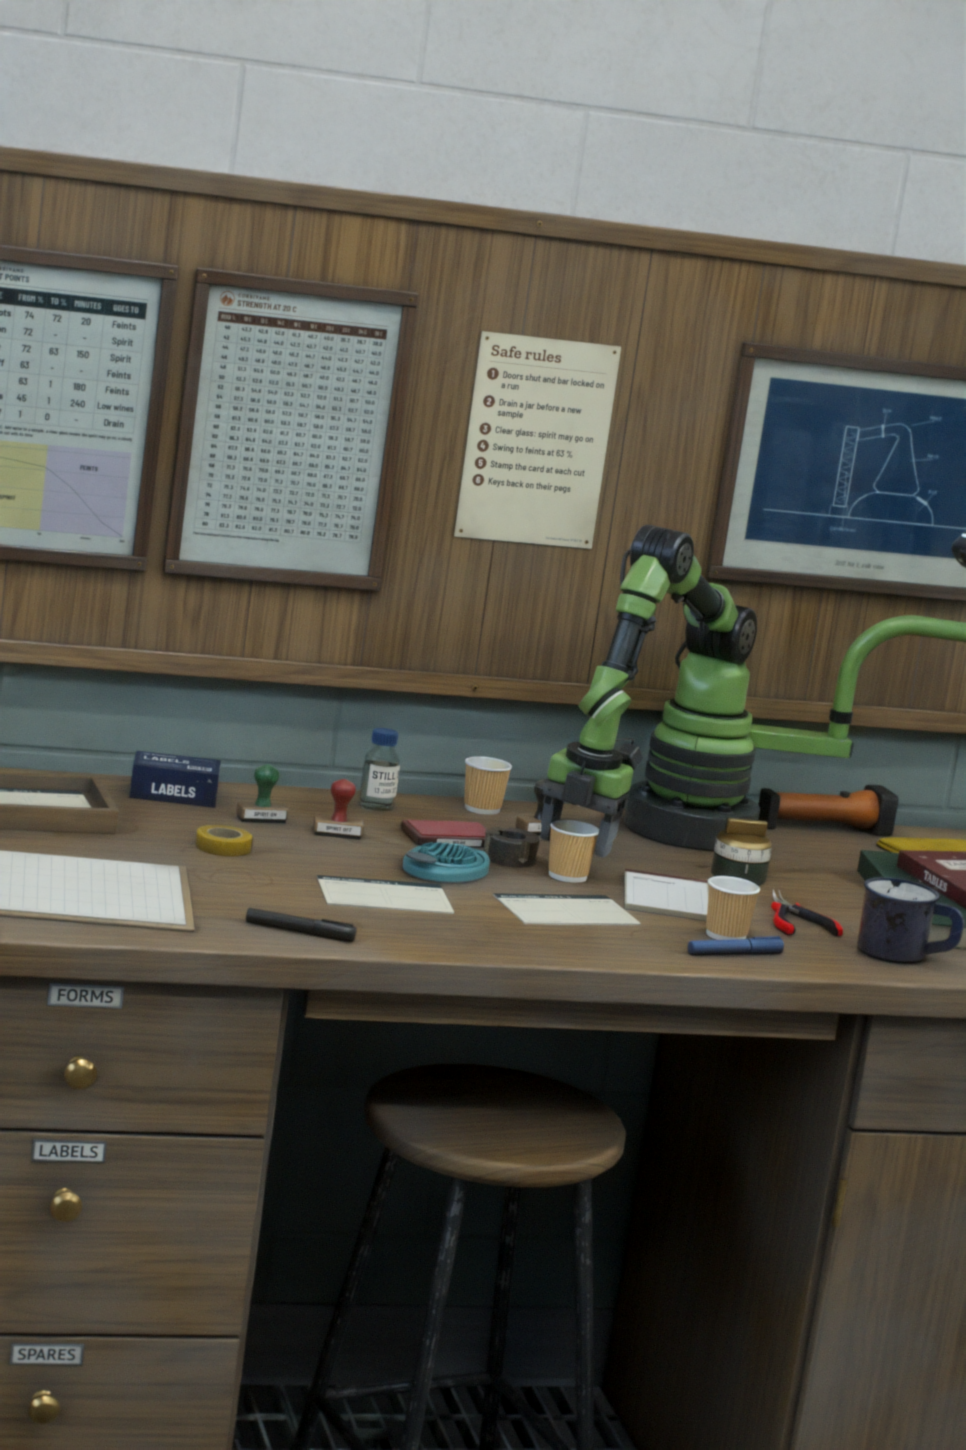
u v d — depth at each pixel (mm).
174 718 3661
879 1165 3314
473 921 3239
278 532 3601
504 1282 3580
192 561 3577
